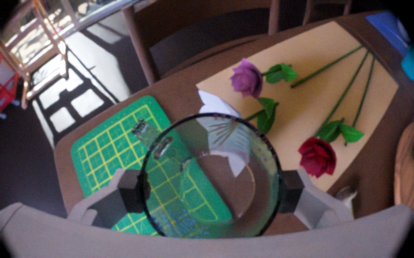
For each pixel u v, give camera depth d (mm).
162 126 311
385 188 243
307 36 392
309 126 300
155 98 337
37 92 1383
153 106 327
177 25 412
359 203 242
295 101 320
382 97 318
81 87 1352
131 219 255
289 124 304
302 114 310
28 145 1178
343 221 64
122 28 1620
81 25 1726
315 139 216
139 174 100
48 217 58
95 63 1447
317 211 80
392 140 278
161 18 368
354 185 255
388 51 390
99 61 1452
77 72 1430
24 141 1196
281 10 1633
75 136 318
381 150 273
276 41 385
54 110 1288
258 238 57
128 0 1813
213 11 431
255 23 1531
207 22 1554
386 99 316
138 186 96
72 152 301
